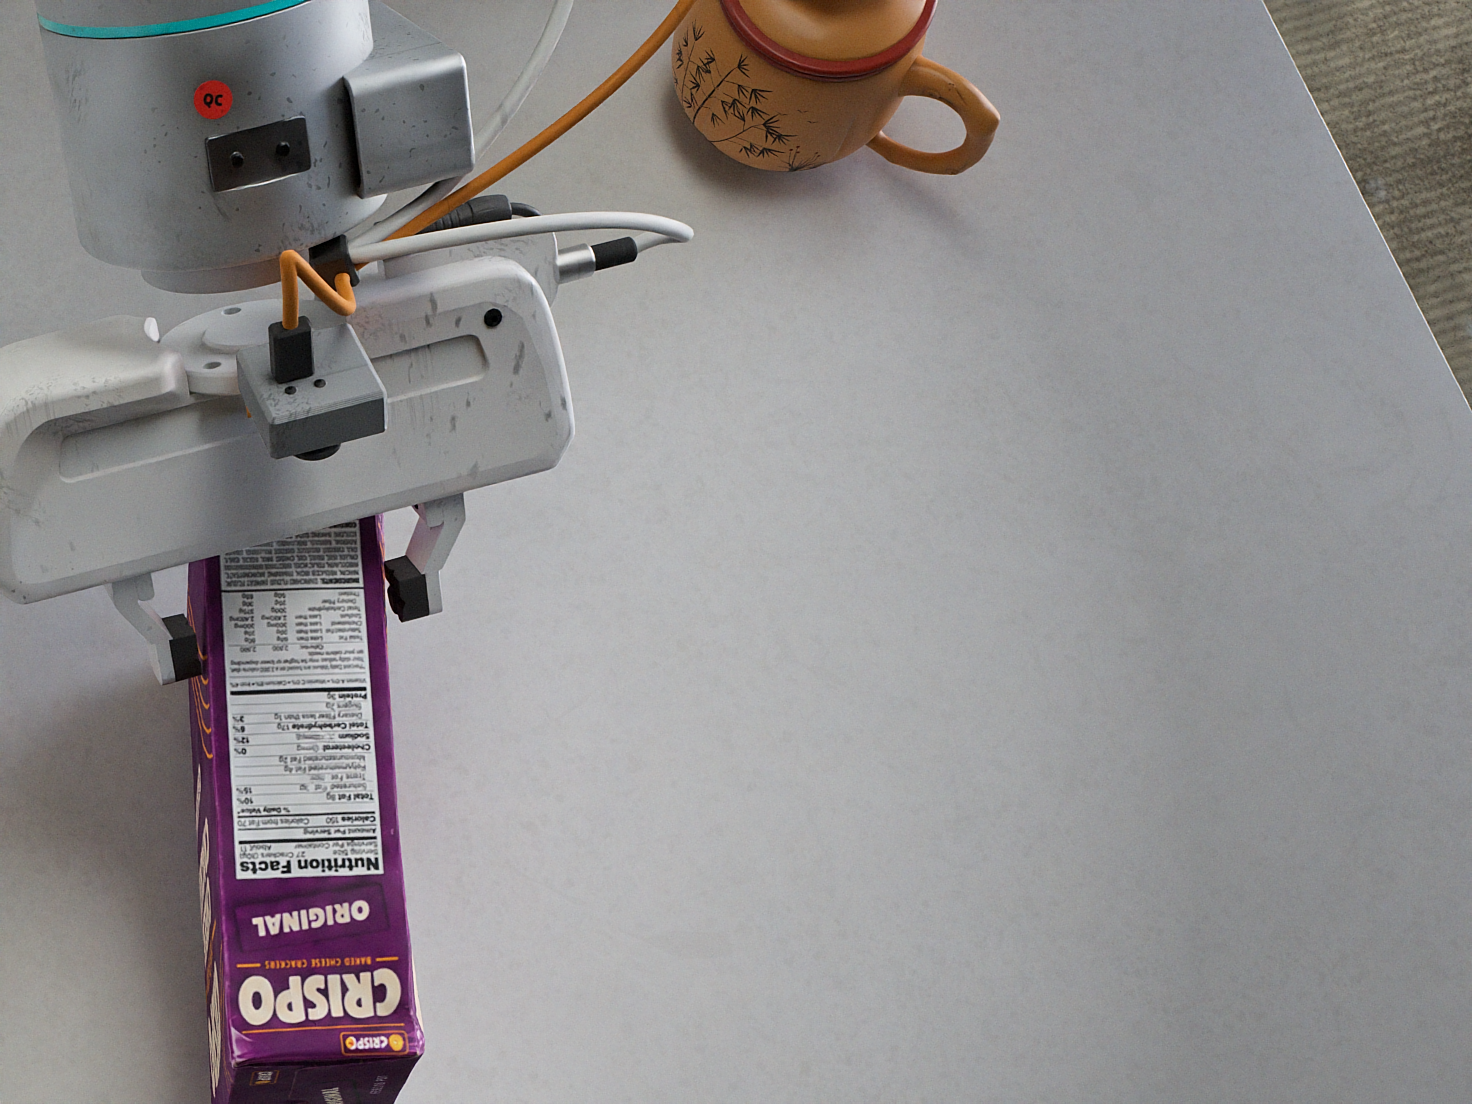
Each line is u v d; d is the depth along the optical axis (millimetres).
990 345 1068
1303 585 1042
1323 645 1034
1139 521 1048
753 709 1021
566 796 1009
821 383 1062
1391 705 1028
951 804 1012
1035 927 999
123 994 982
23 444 786
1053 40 1110
